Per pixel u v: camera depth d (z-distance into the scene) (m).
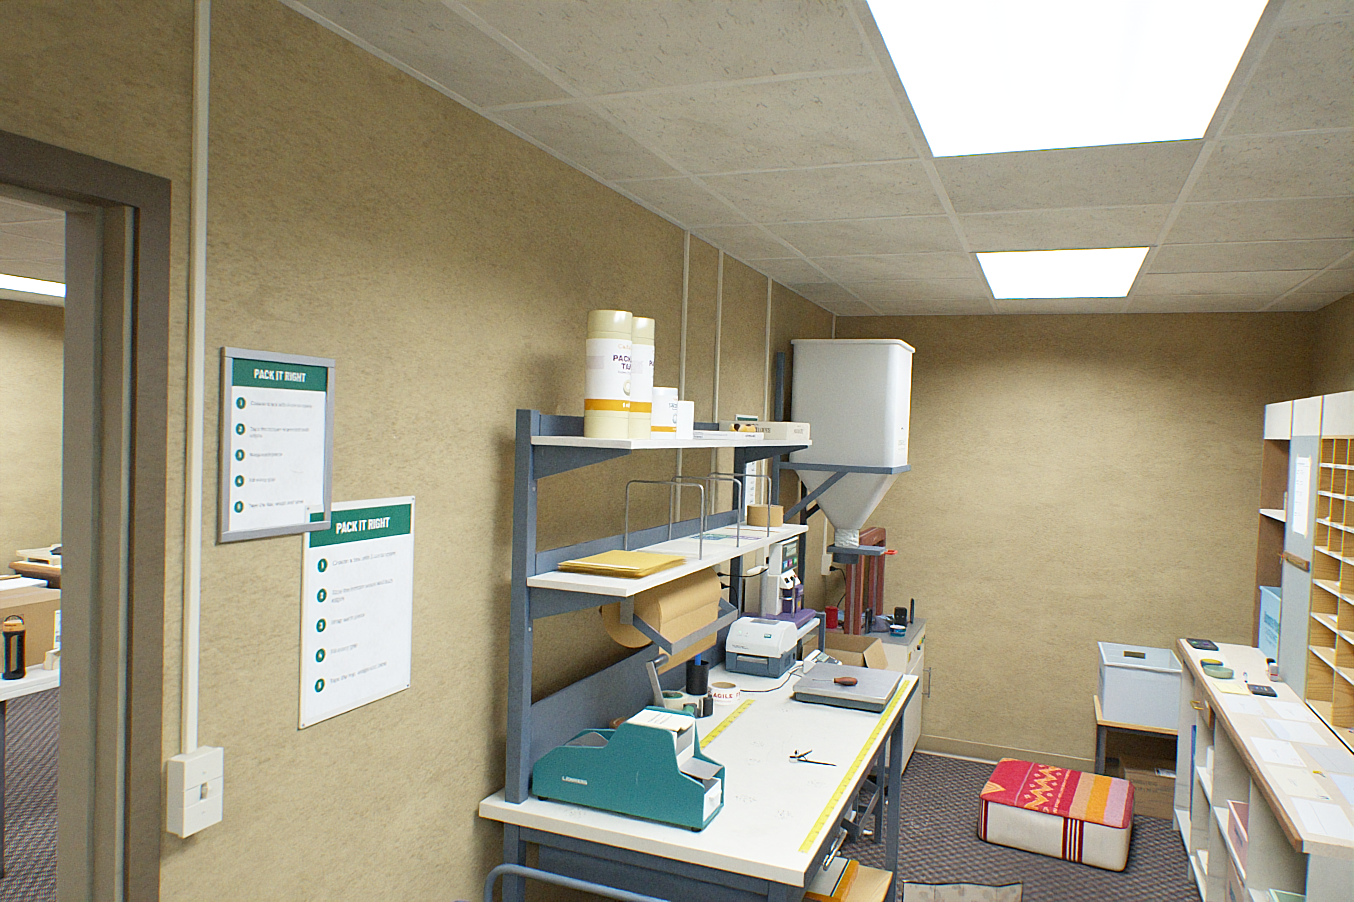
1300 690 3.399
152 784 1.374
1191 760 4.210
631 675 2.774
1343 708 2.995
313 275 1.636
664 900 1.971
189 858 1.452
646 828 2.059
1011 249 3.359
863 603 5.423
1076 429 4.987
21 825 3.991
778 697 3.104
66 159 1.214
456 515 2.061
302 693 1.649
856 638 4.588
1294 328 4.613
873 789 3.405
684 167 2.451
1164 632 4.850
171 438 1.388
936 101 1.890
